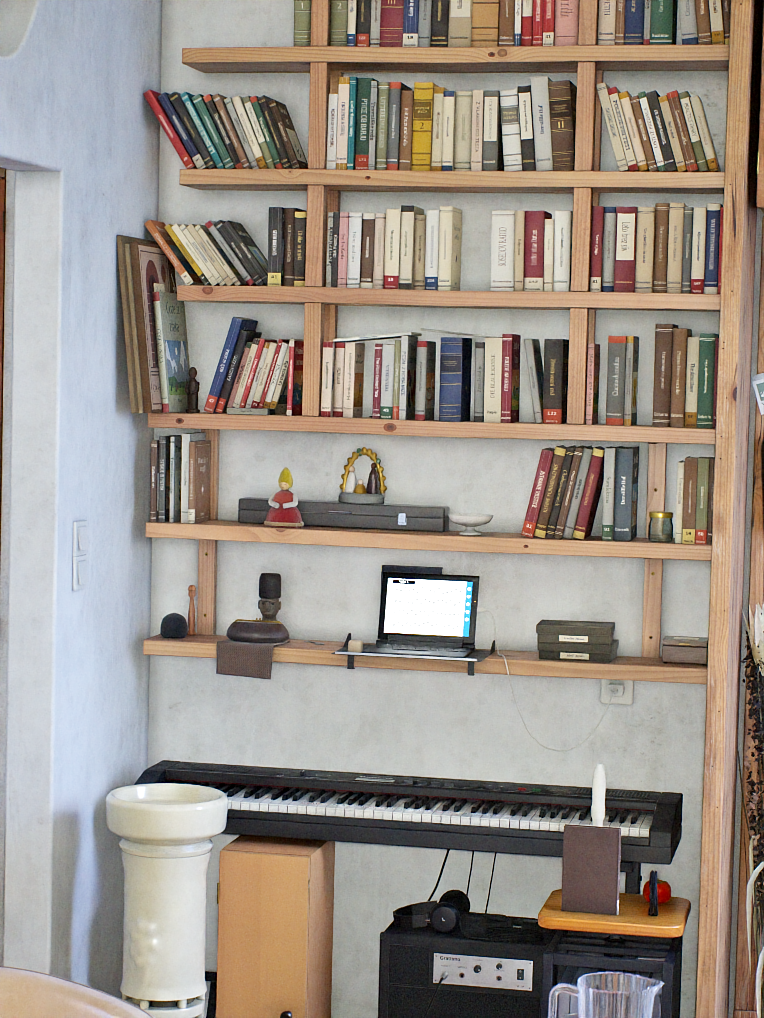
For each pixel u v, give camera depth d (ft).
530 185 18.407
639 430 18.337
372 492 19.252
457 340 18.654
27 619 17.666
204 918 17.607
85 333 18.038
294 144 19.203
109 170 18.452
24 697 17.708
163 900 17.348
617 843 17.229
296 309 19.542
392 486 19.455
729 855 18.341
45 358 17.515
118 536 19.026
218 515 19.790
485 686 19.387
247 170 18.887
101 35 18.141
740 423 17.519
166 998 17.384
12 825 17.789
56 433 17.534
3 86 16.163
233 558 19.784
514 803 18.620
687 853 19.110
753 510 18.738
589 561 19.141
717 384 16.957
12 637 17.700
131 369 18.718
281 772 18.903
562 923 17.128
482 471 19.287
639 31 18.207
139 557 19.598
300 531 18.968
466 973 18.210
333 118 18.777
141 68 19.149
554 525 18.599
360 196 19.370
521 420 19.193
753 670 18.581
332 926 18.763
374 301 18.728
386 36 18.635
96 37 18.028
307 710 19.724
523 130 18.469
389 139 18.686
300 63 18.846
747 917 17.556
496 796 18.403
